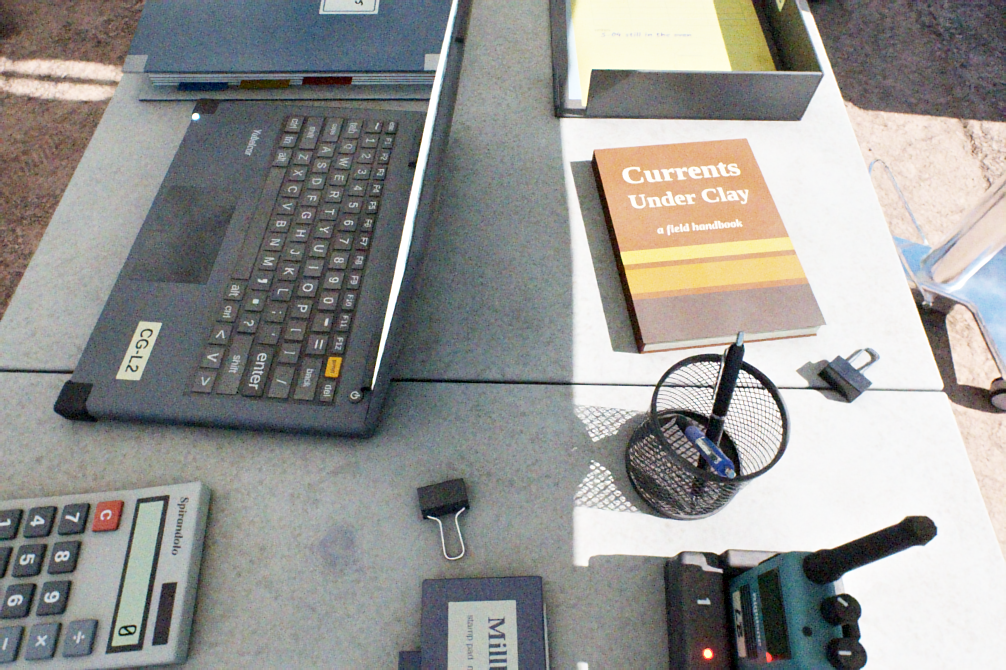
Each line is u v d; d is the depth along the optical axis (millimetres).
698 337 490
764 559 372
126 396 458
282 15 647
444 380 495
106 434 465
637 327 499
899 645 400
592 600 412
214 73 643
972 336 1371
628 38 692
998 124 1706
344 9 651
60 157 1610
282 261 519
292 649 396
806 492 449
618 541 431
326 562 422
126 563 405
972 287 1312
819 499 447
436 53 627
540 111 642
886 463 460
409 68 618
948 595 415
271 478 450
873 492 450
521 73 671
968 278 1323
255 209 547
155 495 426
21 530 418
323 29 639
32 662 379
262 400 457
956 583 419
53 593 394
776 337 512
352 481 450
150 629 383
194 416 452
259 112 608
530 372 495
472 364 498
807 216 577
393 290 391
